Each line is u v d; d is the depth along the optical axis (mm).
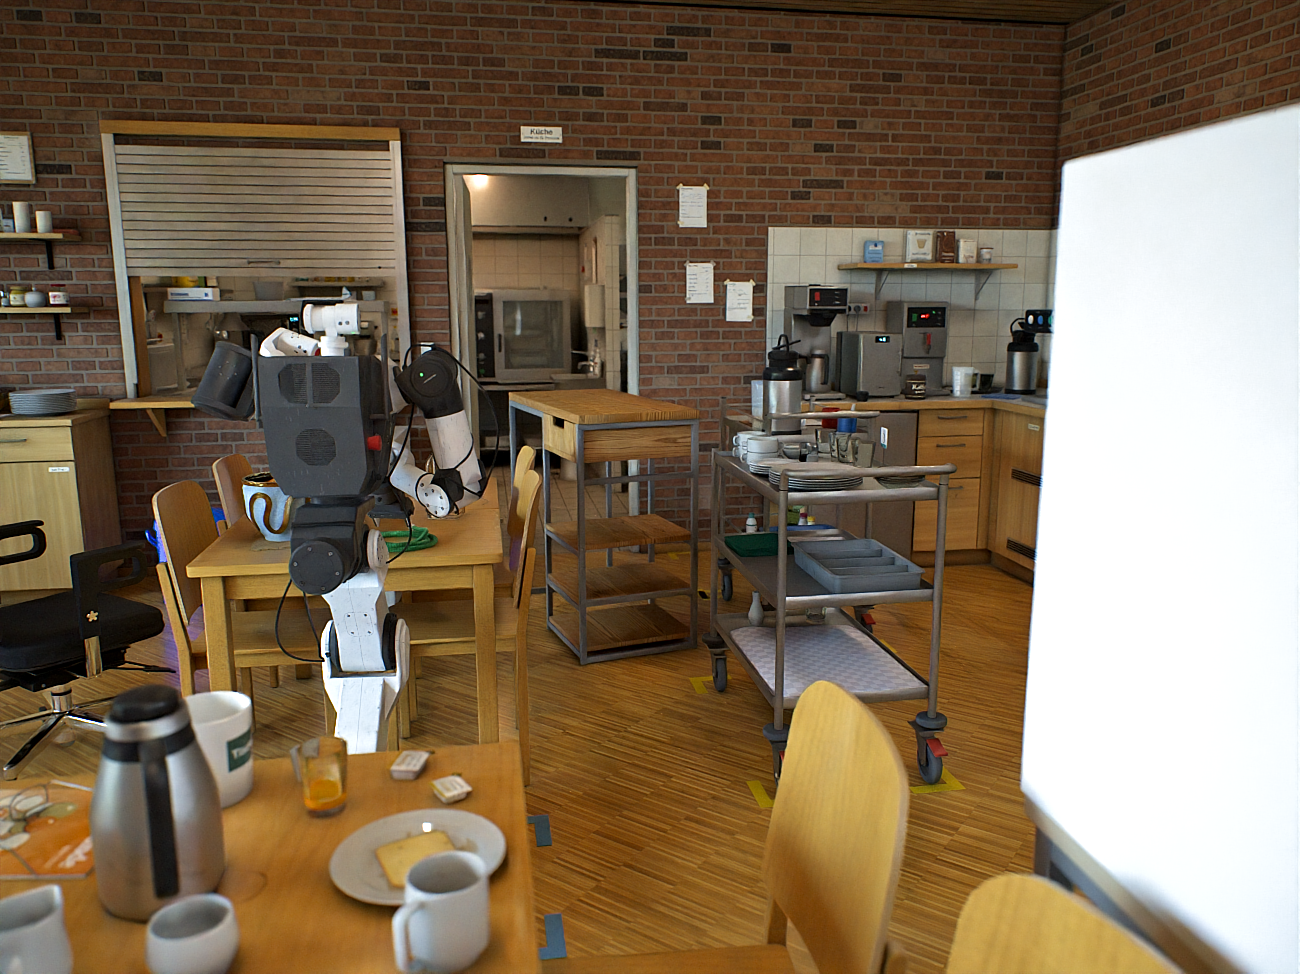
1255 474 771
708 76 5218
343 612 2337
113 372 4974
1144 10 4846
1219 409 808
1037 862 1144
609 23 5082
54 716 3028
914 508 5190
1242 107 4253
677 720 3378
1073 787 1037
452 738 3242
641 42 5125
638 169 5237
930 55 5398
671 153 5253
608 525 4176
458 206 5174
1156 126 4788
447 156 5065
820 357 5113
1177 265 853
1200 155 821
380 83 4949
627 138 5201
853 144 5415
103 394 4981
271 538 2769
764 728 2855
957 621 4416
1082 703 1015
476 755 1471
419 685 3691
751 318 5484
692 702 3529
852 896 1216
